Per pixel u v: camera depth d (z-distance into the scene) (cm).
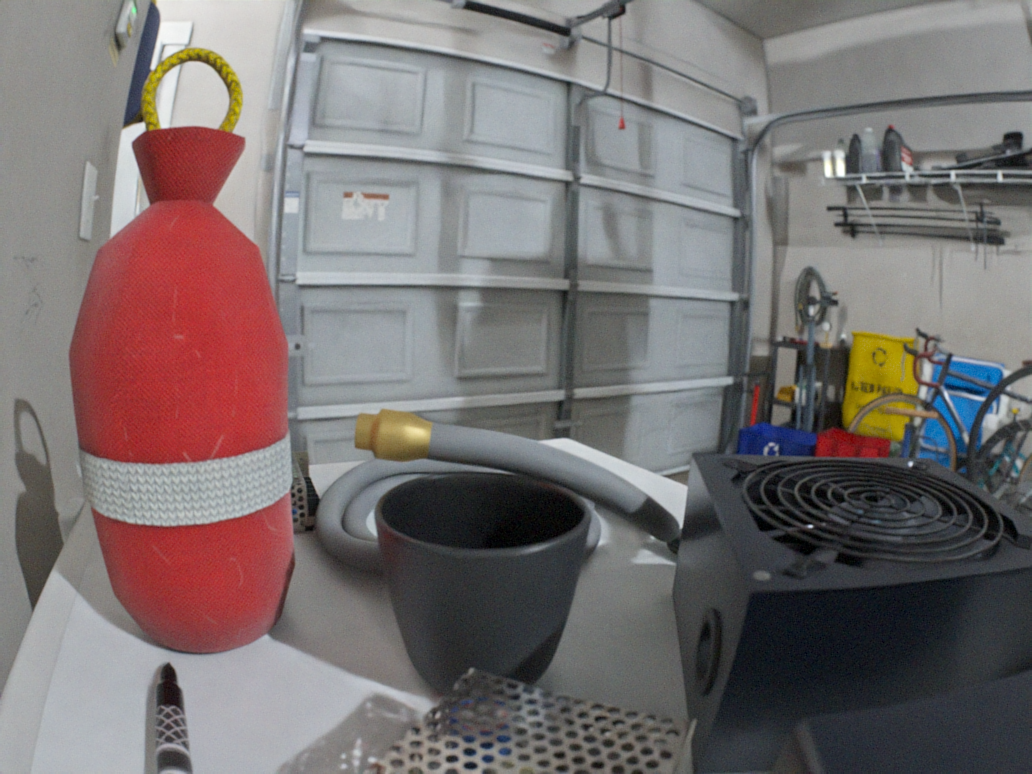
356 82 207.1
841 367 316.6
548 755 13.5
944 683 13.3
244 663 20.7
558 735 14.4
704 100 309.3
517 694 17.4
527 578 18.2
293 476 36.8
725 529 18.8
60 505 48.0
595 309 283.2
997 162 191.5
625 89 277.6
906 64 241.6
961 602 12.9
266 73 187.8
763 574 15.1
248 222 196.2
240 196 192.7
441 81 225.8
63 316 54.5
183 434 18.3
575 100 255.8
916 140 249.0
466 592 17.9
